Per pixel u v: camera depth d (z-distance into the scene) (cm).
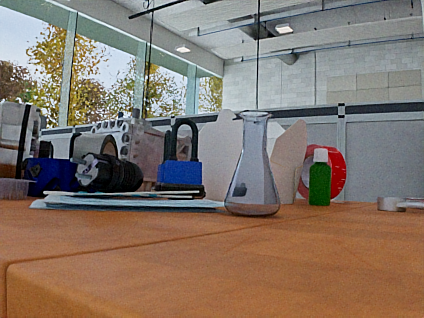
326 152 54.9
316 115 357.2
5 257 11.4
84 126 561.4
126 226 21.5
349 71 1378.1
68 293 8.8
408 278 10.9
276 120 380.1
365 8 1099.4
